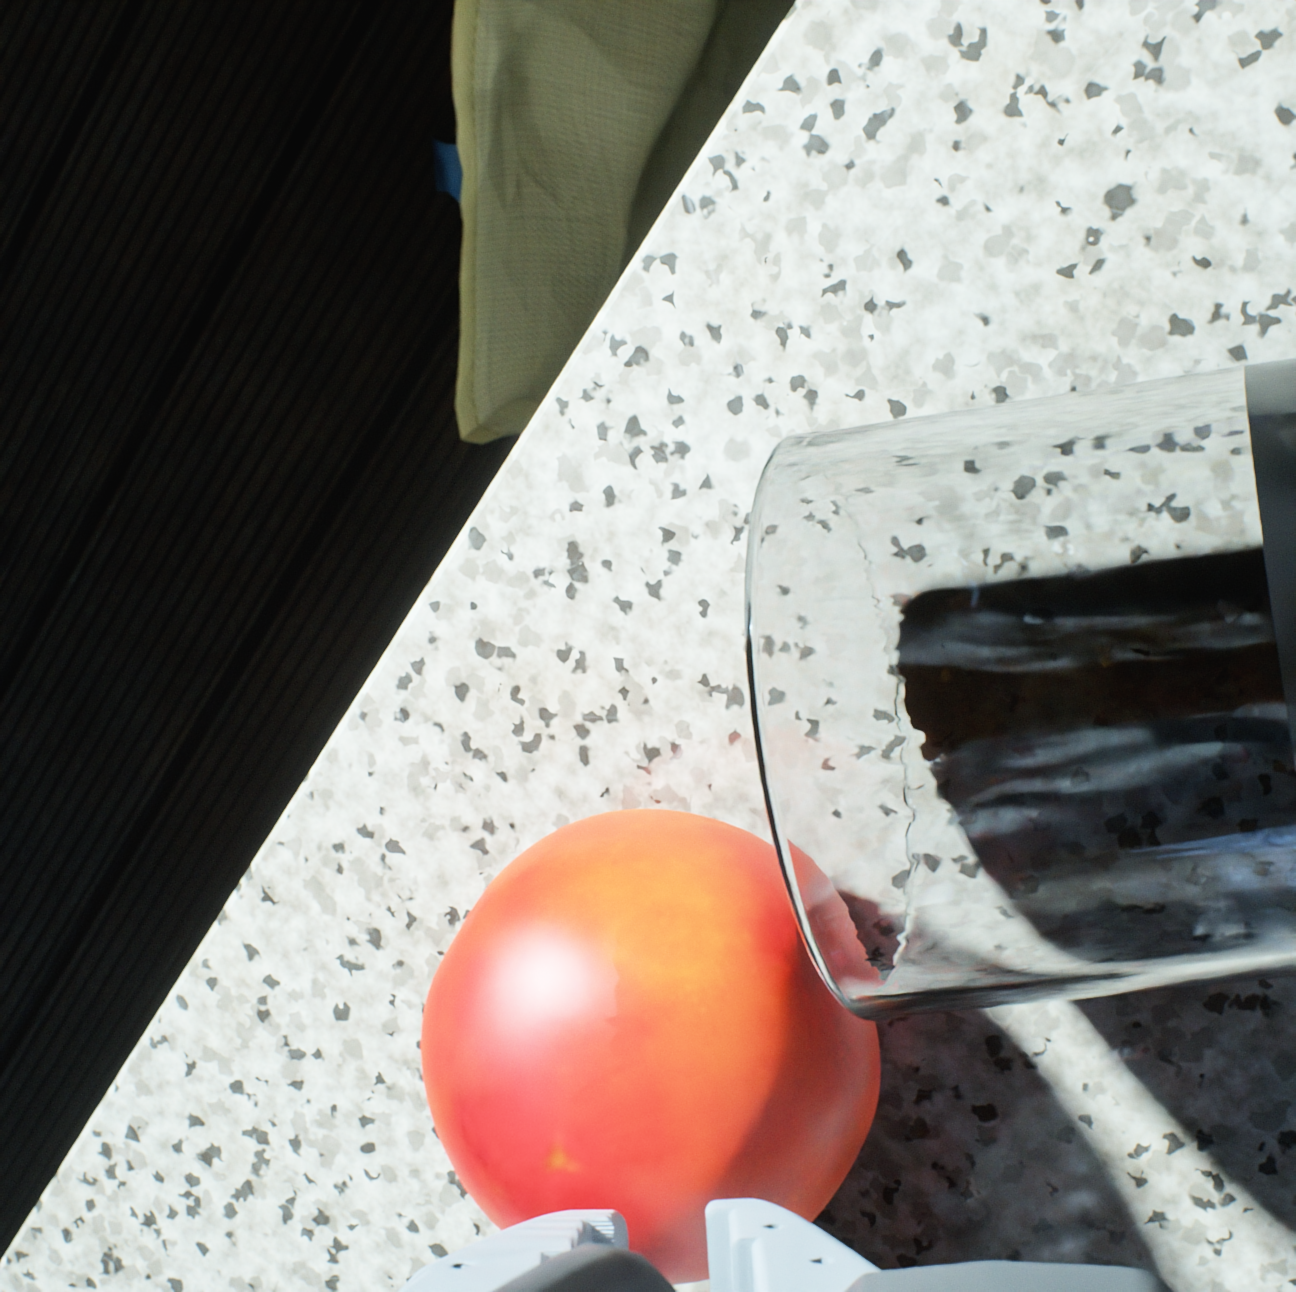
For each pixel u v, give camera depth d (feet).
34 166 4.463
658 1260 0.710
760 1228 0.539
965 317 0.755
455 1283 0.510
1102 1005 0.785
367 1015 0.912
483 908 0.744
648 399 0.807
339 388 4.287
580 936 0.704
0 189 4.506
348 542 4.344
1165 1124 0.784
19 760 4.781
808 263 0.773
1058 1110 0.799
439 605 0.859
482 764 0.866
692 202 0.786
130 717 4.646
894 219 0.758
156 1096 0.965
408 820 0.885
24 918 4.864
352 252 4.212
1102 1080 0.790
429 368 4.197
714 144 0.778
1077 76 0.725
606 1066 0.684
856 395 0.776
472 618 0.855
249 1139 0.949
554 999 0.696
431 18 4.051
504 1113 0.697
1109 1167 0.796
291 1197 0.946
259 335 4.330
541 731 0.853
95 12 4.339
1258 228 0.712
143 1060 0.964
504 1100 0.697
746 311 0.786
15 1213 5.057
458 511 4.239
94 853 4.750
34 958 4.876
